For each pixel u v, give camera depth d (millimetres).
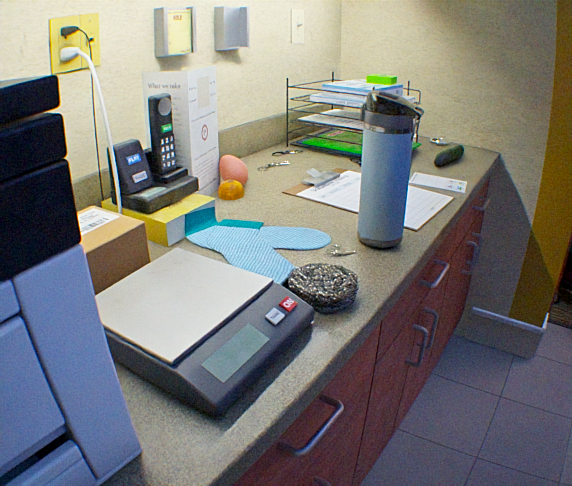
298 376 495
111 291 550
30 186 241
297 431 557
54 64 713
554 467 1085
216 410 425
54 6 668
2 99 209
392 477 1150
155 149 822
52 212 260
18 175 235
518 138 1326
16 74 656
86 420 320
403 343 911
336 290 609
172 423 427
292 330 532
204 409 434
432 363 1361
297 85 1287
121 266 650
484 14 1218
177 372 436
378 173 701
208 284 569
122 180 780
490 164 1246
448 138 1475
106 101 849
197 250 761
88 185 851
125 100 889
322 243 776
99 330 316
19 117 223
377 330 721
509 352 1611
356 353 663
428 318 1071
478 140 1413
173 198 820
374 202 725
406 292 812
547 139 1265
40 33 666
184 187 839
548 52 1146
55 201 260
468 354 1624
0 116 211
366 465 1008
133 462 377
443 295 1167
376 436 984
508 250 1491
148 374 467
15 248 241
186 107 841
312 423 594
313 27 1384
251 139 1254
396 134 667
